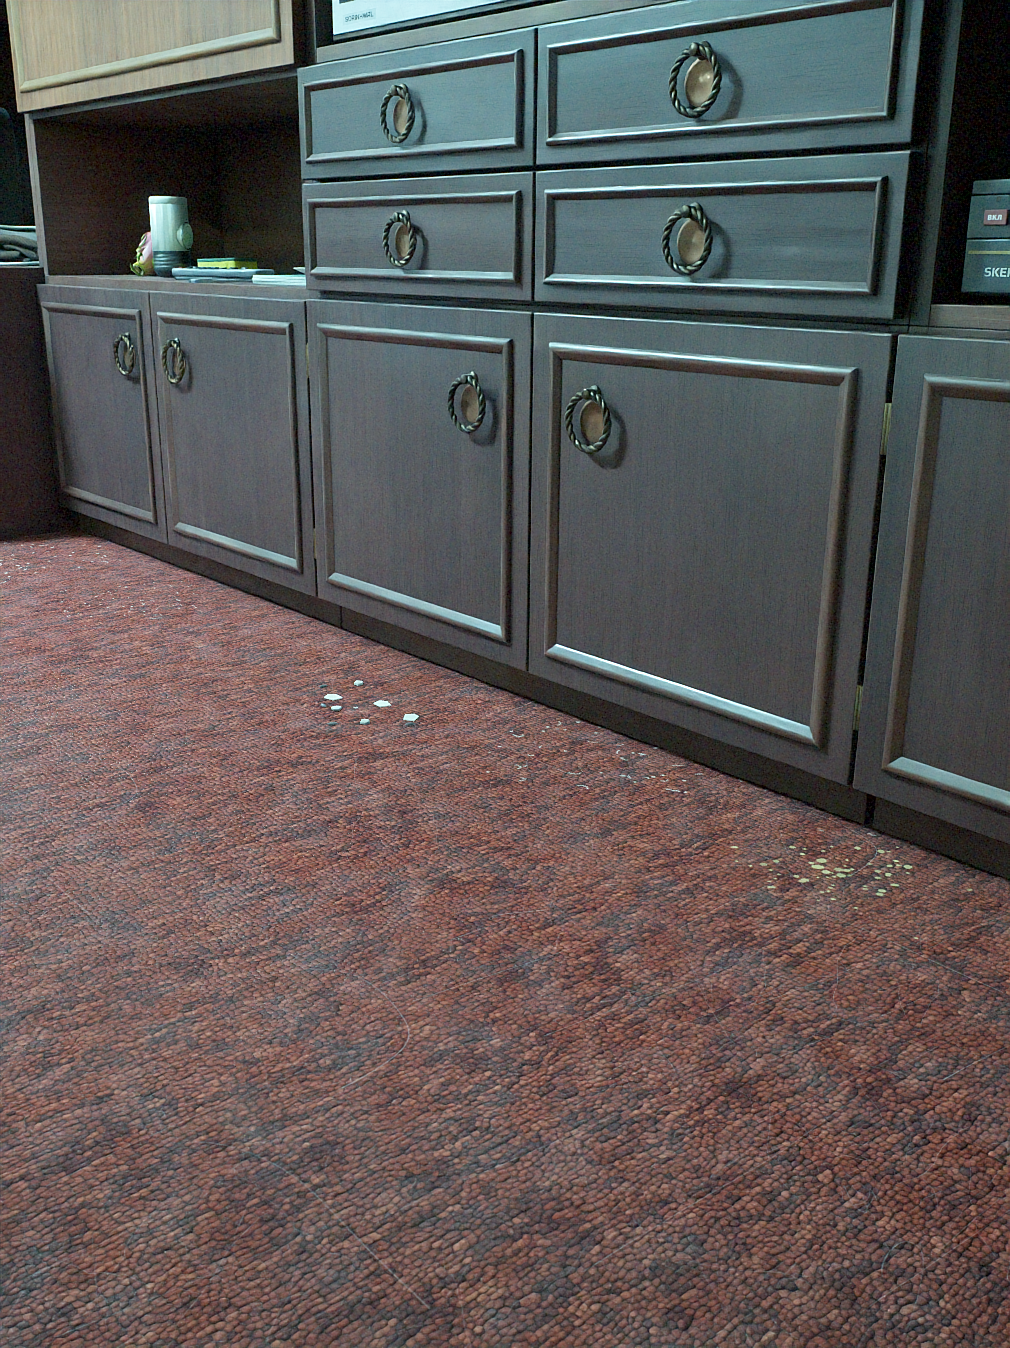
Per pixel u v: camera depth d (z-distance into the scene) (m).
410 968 1.000
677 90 1.195
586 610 1.430
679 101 1.182
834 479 1.149
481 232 1.434
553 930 1.057
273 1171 0.780
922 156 1.050
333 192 1.623
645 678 1.379
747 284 1.174
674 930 1.058
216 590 2.088
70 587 2.101
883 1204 0.756
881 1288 0.695
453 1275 0.702
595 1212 0.748
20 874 1.145
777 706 1.254
